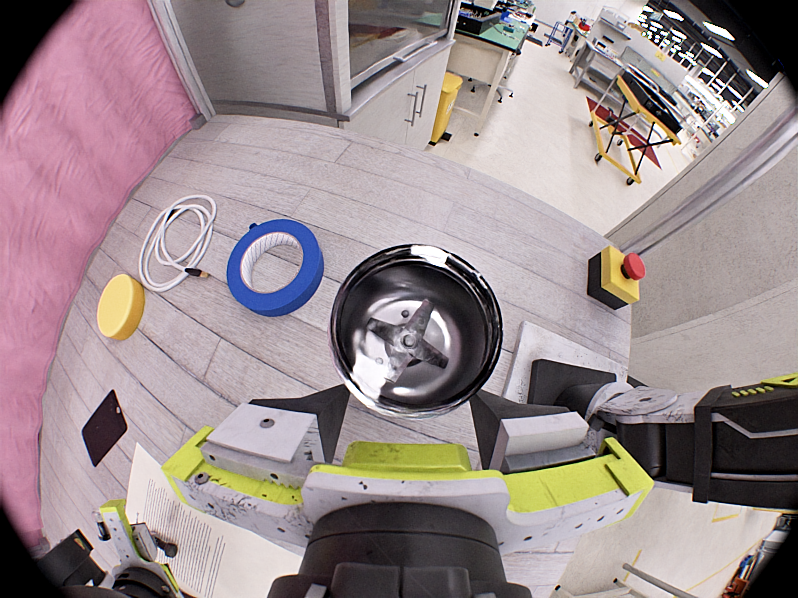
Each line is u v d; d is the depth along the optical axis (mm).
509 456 84
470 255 330
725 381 597
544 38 3921
